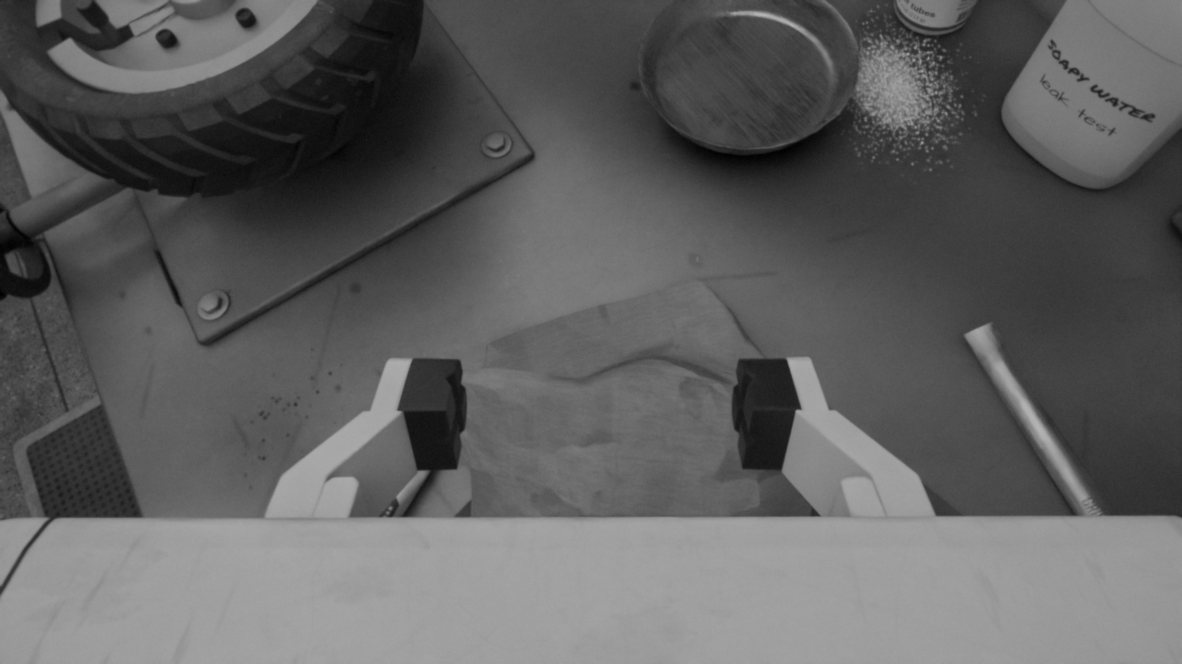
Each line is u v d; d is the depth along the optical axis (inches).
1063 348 17.34
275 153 15.83
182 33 16.91
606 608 3.90
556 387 14.39
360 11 15.56
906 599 3.94
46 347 60.62
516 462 14.89
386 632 3.80
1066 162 18.44
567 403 14.27
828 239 18.96
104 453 56.12
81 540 4.24
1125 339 17.29
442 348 18.76
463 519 4.40
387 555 4.15
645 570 4.07
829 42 20.38
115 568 4.09
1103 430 16.55
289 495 4.85
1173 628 3.81
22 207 19.17
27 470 56.27
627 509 14.34
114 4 17.47
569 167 20.51
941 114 20.10
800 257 18.84
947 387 17.23
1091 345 17.31
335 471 5.04
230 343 19.35
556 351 18.35
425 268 19.69
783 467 5.91
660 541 4.22
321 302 19.58
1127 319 17.47
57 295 62.49
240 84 14.71
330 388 18.61
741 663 3.68
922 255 18.56
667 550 4.17
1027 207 18.81
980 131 19.78
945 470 16.52
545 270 19.35
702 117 20.09
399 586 4.00
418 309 19.24
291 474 4.98
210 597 3.95
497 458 15.14
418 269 19.70
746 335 17.54
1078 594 3.96
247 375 18.96
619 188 20.11
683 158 20.29
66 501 54.92
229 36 16.74
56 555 4.15
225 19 16.96
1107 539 4.23
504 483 15.26
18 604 3.92
